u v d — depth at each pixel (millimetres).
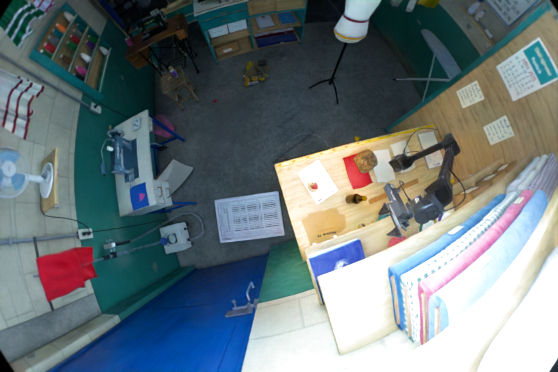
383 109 2053
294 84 2083
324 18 2267
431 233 350
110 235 1011
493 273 156
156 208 1326
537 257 90
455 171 1147
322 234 1088
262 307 666
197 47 2185
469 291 157
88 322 533
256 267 1428
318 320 489
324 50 2164
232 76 2101
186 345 512
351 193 1122
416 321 238
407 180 1133
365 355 288
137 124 1228
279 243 1859
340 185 1128
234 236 1559
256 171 1949
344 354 315
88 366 259
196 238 1762
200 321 706
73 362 238
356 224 1098
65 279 427
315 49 2164
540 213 165
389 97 2078
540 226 106
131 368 333
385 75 2125
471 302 151
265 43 2034
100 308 678
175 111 2045
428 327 207
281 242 1860
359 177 1134
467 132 931
